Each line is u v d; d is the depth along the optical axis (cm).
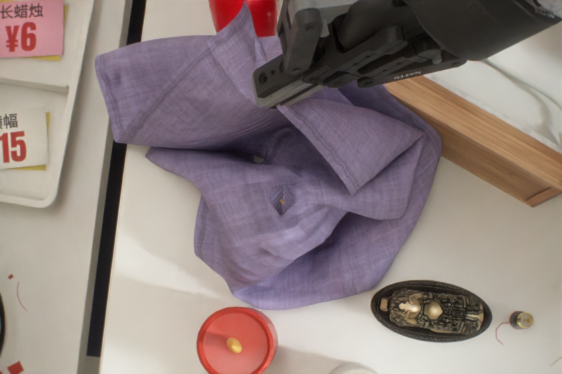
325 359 73.6
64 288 88.9
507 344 73.3
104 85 76.0
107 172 92.2
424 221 74.5
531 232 74.1
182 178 75.4
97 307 117.5
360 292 71.8
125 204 75.4
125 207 75.3
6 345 88.5
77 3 91.5
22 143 89.8
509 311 73.5
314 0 48.3
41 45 90.7
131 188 75.5
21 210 89.8
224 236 67.7
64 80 90.7
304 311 74.1
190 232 75.0
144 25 76.8
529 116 75.0
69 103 87.1
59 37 90.8
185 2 76.9
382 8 48.1
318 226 66.6
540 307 73.5
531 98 75.2
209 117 64.2
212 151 73.2
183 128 67.3
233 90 60.6
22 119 90.0
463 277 73.9
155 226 75.1
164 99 65.8
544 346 73.2
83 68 91.0
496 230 74.2
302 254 66.9
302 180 65.3
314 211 65.5
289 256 66.8
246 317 66.1
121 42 91.9
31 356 88.3
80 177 89.9
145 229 75.1
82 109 90.6
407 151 67.4
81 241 89.3
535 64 75.4
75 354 88.2
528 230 74.1
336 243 73.2
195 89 63.1
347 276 71.4
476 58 48.7
